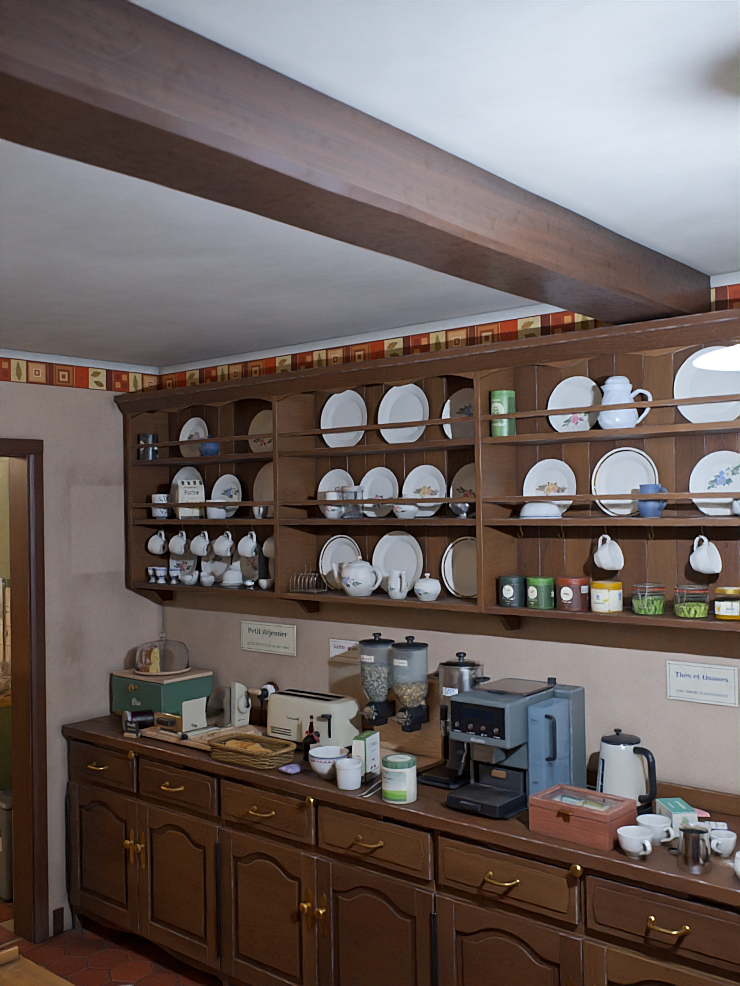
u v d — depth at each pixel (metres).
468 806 2.862
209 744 3.567
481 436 3.163
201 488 4.236
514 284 2.295
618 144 1.805
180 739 3.737
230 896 3.491
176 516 4.248
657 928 2.399
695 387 2.905
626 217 2.276
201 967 3.629
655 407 2.999
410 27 1.347
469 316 3.461
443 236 1.877
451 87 1.544
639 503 2.859
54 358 4.186
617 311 2.653
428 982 2.914
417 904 2.941
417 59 1.444
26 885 4.082
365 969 3.080
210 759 3.561
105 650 4.358
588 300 2.503
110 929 4.174
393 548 3.664
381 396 3.712
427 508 3.542
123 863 3.914
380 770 3.327
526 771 2.925
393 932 3.006
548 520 2.998
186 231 2.331
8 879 4.474
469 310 3.357
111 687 4.378
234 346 4.037
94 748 4.044
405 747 3.533
